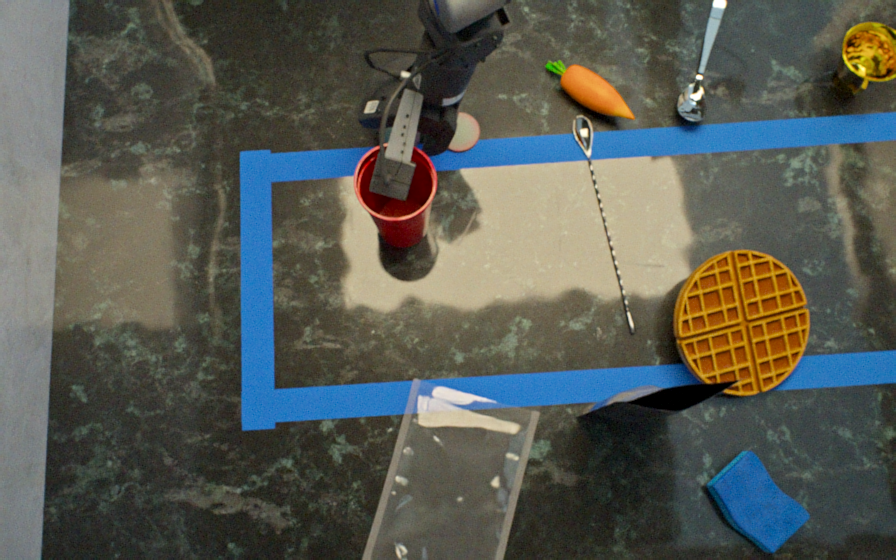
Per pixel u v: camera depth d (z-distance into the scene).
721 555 0.886
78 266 0.960
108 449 0.908
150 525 0.889
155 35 1.036
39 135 0.943
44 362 0.917
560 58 1.033
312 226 0.975
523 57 1.033
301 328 0.944
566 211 0.983
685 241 0.975
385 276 0.961
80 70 1.023
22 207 0.892
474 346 0.941
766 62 1.034
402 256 0.967
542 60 1.032
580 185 0.991
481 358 0.938
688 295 0.890
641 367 0.936
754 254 0.911
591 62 1.032
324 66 1.028
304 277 0.959
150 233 0.971
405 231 0.889
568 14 1.049
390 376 0.931
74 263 0.961
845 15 1.052
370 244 0.970
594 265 0.966
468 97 1.019
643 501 0.900
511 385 0.930
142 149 0.998
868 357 0.942
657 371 0.935
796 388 0.932
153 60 1.028
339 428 0.916
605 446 0.914
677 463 0.910
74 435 0.912
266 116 1.010
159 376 0.929
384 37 1.038
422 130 0.891
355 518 0.892
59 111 0.999
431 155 0.966
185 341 0.939
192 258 0.964
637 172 0.996
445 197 0.986
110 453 0.907
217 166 0.993
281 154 0.997
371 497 0.898
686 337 0.898
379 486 0.901
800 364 0.939
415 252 0.968
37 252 0.919
